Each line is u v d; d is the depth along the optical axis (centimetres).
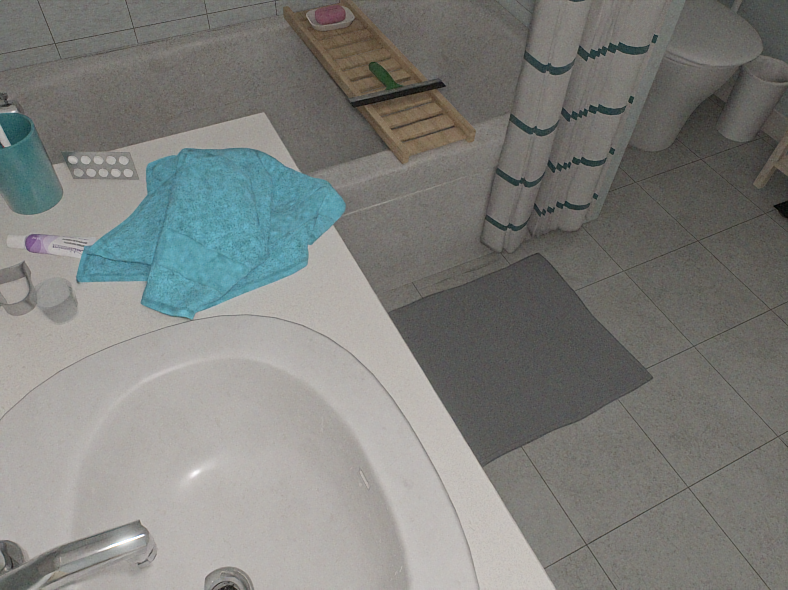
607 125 157.9
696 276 192.7
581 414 160.6
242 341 68.7
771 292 190.0
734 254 199.1
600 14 132.5
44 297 73.1
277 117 201.9
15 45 162.0
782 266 196.8
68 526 56.0
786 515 147.7
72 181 85.2
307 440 72.1
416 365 69.6
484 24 194.7
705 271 194.1
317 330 71.9
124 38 173.0
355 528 68.1
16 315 71.2
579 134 159.2
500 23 190.5
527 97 144.2
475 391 163.8
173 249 72.9
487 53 194.0
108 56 170.4
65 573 44.5
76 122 172.9
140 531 47.1
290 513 71.4
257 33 182.1
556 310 181.1
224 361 67.8
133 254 74.8
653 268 193.9
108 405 63.3
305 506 71.6
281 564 68.5
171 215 74.0
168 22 175.3
